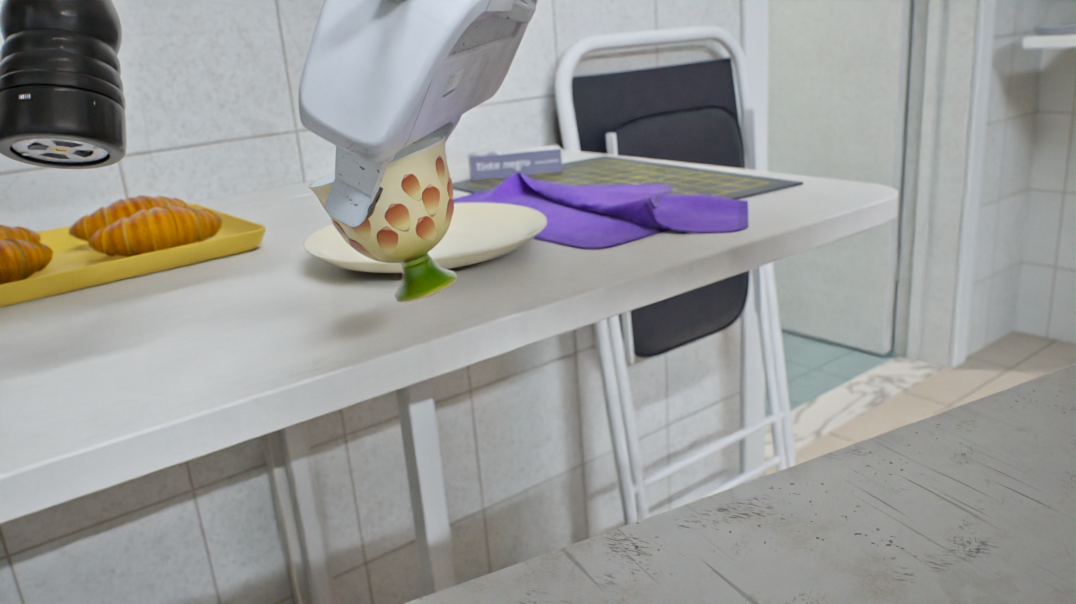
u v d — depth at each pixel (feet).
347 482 3.760
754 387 5.381
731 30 4.642
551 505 4.560
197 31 2.998
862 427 6.177
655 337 4.300
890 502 1.228
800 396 6.750
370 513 3.868
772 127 7.625
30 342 1.667
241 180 3.203
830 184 2.550
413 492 2.437
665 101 4.382
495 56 1.375
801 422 6.312
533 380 4.298
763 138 4.931
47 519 3.029
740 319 5.215
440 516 2.455
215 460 3.369
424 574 2.526
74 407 1.336
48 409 1.336
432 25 0.947
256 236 2.247
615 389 4.109
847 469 1.325
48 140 1.258
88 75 1.261
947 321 6.945
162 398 1.345
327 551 3.649
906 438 1.404
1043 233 7.289
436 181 1.305
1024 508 1.186
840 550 1.129
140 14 2.876
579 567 1.139
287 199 2.993
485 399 4.136
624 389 4.156
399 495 3.945
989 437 1.384
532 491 4.454
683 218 2.224
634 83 4.252
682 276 1.873
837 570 1.090
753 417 5.442
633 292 1.791
